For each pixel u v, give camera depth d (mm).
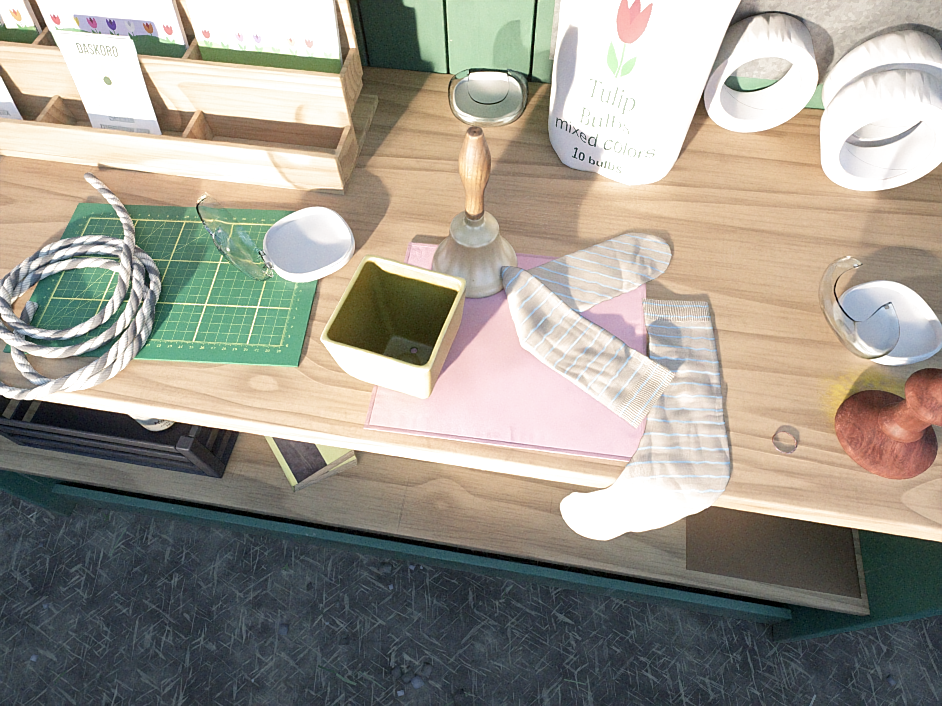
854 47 633
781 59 657
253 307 570
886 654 1150
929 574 766
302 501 967
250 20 590
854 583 894
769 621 1152
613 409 510
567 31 556
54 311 571
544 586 1219
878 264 587
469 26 684
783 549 920
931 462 480
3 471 1117
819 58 649
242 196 644
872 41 603
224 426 529
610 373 522
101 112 641
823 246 599
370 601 1210
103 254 600
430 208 631
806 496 477
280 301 573
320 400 524
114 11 606
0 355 551
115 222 624
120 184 655
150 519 1298
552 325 549
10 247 614
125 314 552
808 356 538
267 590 1223
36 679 1151
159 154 634
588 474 488
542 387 524
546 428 505
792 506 473
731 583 897
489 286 566
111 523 1295
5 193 651
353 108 630
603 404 513
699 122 689
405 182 650
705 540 928
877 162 629
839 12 606
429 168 660
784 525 937
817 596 887
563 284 574
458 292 466
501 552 926
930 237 602
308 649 1169
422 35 703
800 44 592
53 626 1196
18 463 1006
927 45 584
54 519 1301
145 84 628
